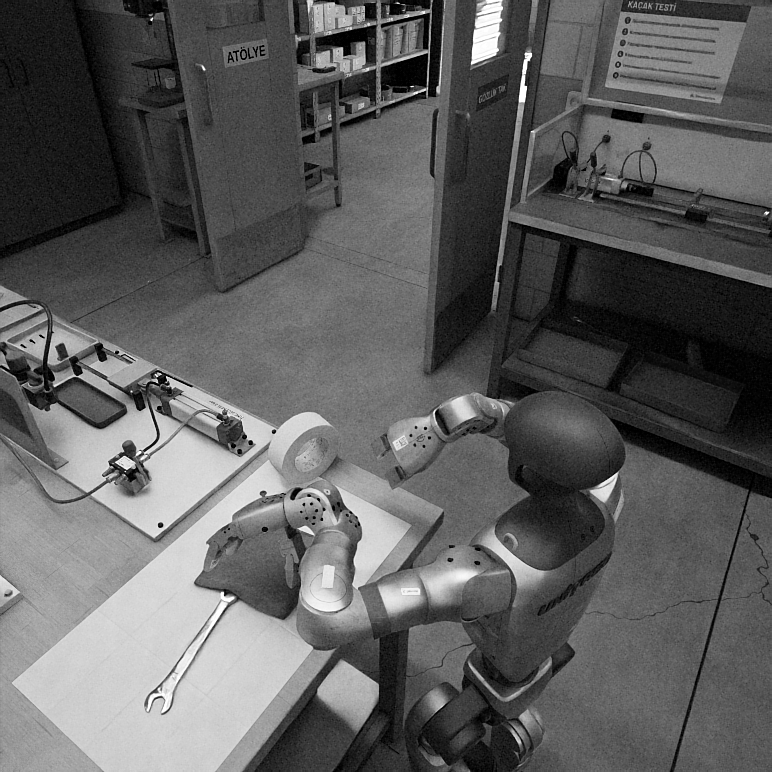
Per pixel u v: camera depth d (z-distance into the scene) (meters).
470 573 0.763
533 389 2.896
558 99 2.700
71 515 1.156
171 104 3.431
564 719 1.728
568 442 0.700
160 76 3.981
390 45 6.312
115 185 4.296
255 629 0.979
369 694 1.608
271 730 0.861
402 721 1.663
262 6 3.079
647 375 2.630
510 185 4.971
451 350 3.103
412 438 0.971
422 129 6.159
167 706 0.877
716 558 2.159
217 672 0.924
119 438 1.304
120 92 4.274
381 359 3.071
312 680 0.918
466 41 2.180
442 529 2.245
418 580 0.750
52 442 1.292
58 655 0.942
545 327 2.902
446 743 1.032
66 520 1.146
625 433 2.662
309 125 5.807
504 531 0.823
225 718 0.872
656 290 2.885
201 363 3.029
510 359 2.717
